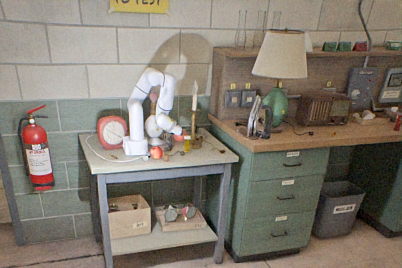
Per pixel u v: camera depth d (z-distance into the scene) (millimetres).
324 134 2616
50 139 2696
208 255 3037
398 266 3029
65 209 2997
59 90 2555
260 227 2762
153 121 2516
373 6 2943
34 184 2672
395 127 2758
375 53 2824
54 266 2831
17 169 2731
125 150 2435
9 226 3258
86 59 2511
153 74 2240
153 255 3003
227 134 2740
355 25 2970
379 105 3156
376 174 3365
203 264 2934
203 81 2822
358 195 3144
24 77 2454
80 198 2989
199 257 3008
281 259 3036
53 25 2366
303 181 2669
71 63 2498
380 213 3390
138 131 2390
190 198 3298
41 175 2636
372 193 3440
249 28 2732
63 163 2810
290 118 2910
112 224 2679
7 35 2322
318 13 2833
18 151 2671
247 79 2695
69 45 2442
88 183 2947
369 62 2926
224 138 2796
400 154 3105
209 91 2874
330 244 3251
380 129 2774
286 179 2615
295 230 2885
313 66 2799
